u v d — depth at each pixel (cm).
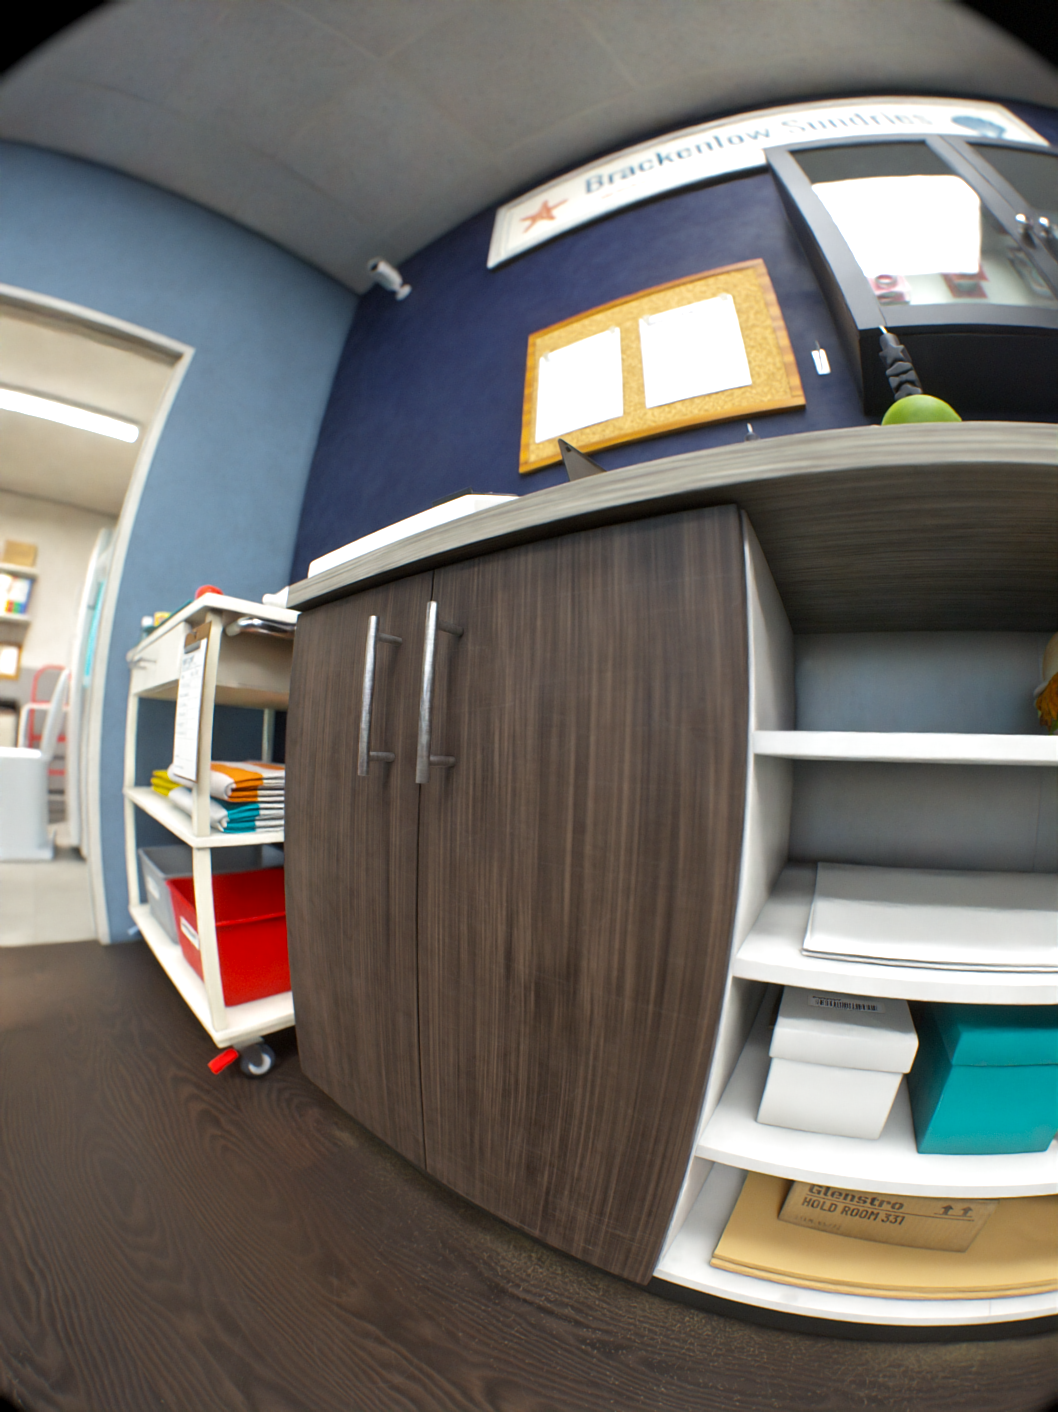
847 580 44.2
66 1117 41.0
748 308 69.7
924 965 25.9
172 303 101.5
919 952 27.3
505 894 42.4
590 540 39.3
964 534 29.0
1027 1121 18.4
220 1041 66.3
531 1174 38.6
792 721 63.0
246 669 85.8
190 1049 73.9
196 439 124.9
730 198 69.9
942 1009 29.9
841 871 54.7
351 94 60.7
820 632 64.7
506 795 42.9
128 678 117.1
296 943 64.2
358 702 56.5
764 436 71.0
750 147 62.2
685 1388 18.2
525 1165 39.2
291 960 65.3
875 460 24.4
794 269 64.1
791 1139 30.3
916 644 56.6
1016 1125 19.0
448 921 46.2
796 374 65.3
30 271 51.7
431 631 43.6
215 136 60.7
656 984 33.8
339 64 46.0
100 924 105.8
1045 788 44.0
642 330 83.3
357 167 95.9
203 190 84.7
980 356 37.3
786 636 56.8
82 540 290.7
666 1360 22.7
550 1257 40.8
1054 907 29.3
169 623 80.9
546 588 41.7
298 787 64.2
